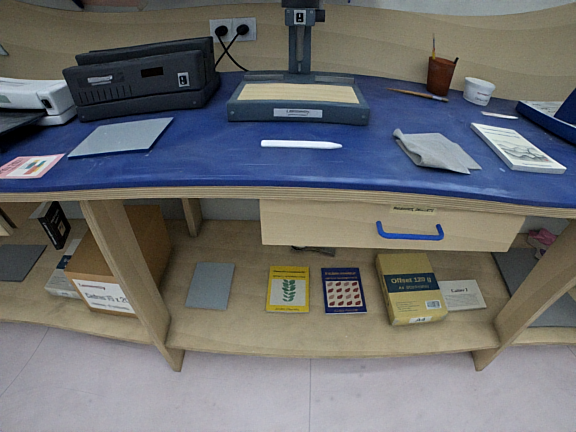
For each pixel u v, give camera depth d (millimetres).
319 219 575
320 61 969
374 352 1006
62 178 529
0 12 874
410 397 1083
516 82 931
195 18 861
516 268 1234
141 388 1097
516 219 543
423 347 1008
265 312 1125
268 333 1064
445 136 650
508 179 533
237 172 515
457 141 637
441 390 1090
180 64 646
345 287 1194
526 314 860
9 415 988
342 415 1049
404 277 1168
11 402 1018
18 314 1057
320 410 1067
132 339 1022
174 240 1381
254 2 843
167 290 1185
